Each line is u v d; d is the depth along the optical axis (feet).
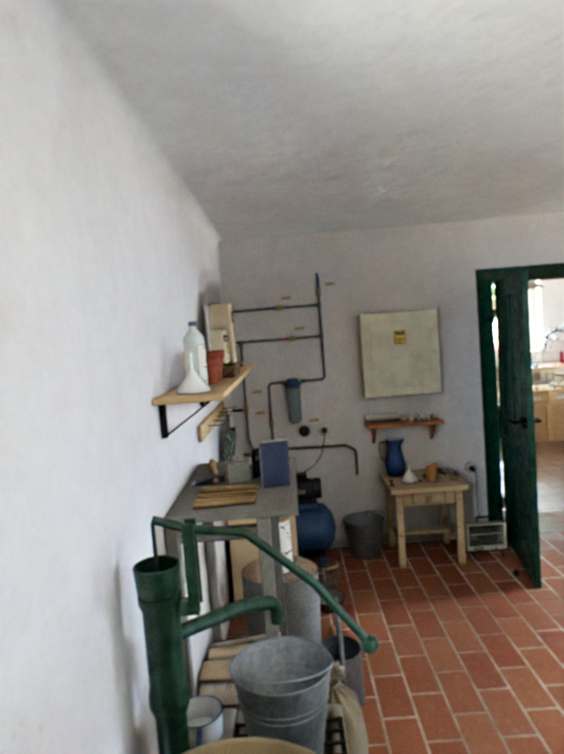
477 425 14.079
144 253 6.504
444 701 8.252
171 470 7.036
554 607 10.626
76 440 4.055
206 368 7.157
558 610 10.509
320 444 14.172
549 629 9.910
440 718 7.905
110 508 4.669
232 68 5.001
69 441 3.928
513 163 8.881
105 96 5.200
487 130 7.207
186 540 4.608
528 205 12.444
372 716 8.053
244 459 8.704
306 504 13.258
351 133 6.921
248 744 4.211
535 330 30.378
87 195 4.695
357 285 13.853
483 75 5.554
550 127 7.283
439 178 9.458
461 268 13.786
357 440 14.150
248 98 5.661
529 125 7.141
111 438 4.831
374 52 4.911
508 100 6.253
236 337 13.994
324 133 6.847
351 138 7.105
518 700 8.154
